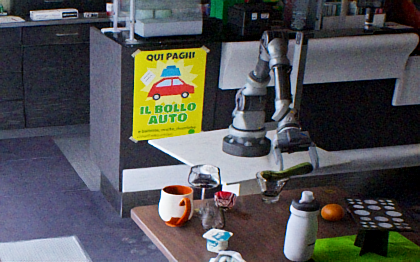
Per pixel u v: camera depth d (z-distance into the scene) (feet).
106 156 12.618
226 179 8.128
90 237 12.150
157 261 11.315
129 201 12.680
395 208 6.439
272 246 6.703
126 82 11.321
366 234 6.383
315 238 6.315
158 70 11.320
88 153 15.967
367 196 13.420
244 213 7.391
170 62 11.295
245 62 11.281
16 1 16.171
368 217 6.295
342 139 12.527
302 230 6.234
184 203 6.945
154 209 7.539
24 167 15.267
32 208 13.309
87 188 14.119
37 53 16.054
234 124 8.813
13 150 16.271
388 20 12.320
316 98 12.068
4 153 16.103
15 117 16.642
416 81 12.172
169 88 11.491
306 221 6.205
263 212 7.401
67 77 16.431
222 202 7.377
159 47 11.157
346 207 7.209
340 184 13.333
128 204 12.704
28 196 13.831
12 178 14.709
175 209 6.984
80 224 12.627
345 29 8.782
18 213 13.121
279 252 6.590
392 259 6.396
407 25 11.862
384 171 13.383
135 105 11.519
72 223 12.673
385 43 11.415
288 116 7.299
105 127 12.451
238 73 11.439
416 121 12.639
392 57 11.752
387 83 12.184
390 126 12.587
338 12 11.452
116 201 12.981
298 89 8.942
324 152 8.863
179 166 12.120
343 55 11.505
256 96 8.561
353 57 11.597
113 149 12.146
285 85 7.476
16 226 12.619
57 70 16.314
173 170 12.131
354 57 11.601
